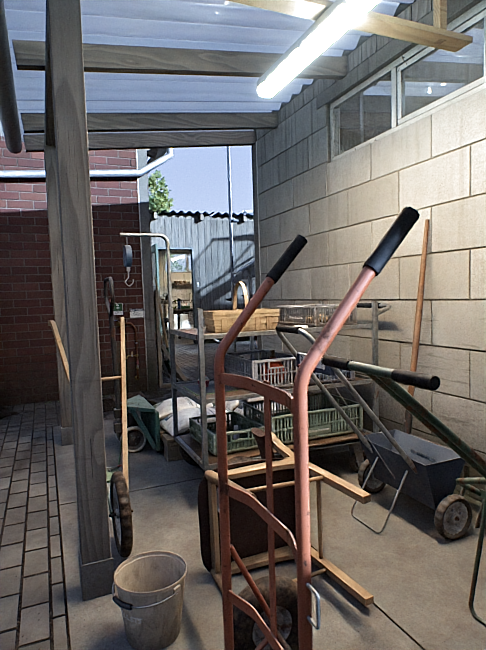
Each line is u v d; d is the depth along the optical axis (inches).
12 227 187.17
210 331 101.09
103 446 65.72
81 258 63.18
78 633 59.36
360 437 89.77
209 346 385.58
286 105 152.90
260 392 40.08
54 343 195.70
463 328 93.59
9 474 114.83
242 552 72.26
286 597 51.79
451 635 56.97
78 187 62.53
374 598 64.25
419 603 62.93
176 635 57.63
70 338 63.22
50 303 194.18
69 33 61.04
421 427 105.82
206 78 125.41
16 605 65.28
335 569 67.77
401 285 108.94
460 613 60.75
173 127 145.29
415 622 59.38
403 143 105.81
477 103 87.60
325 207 135.77
